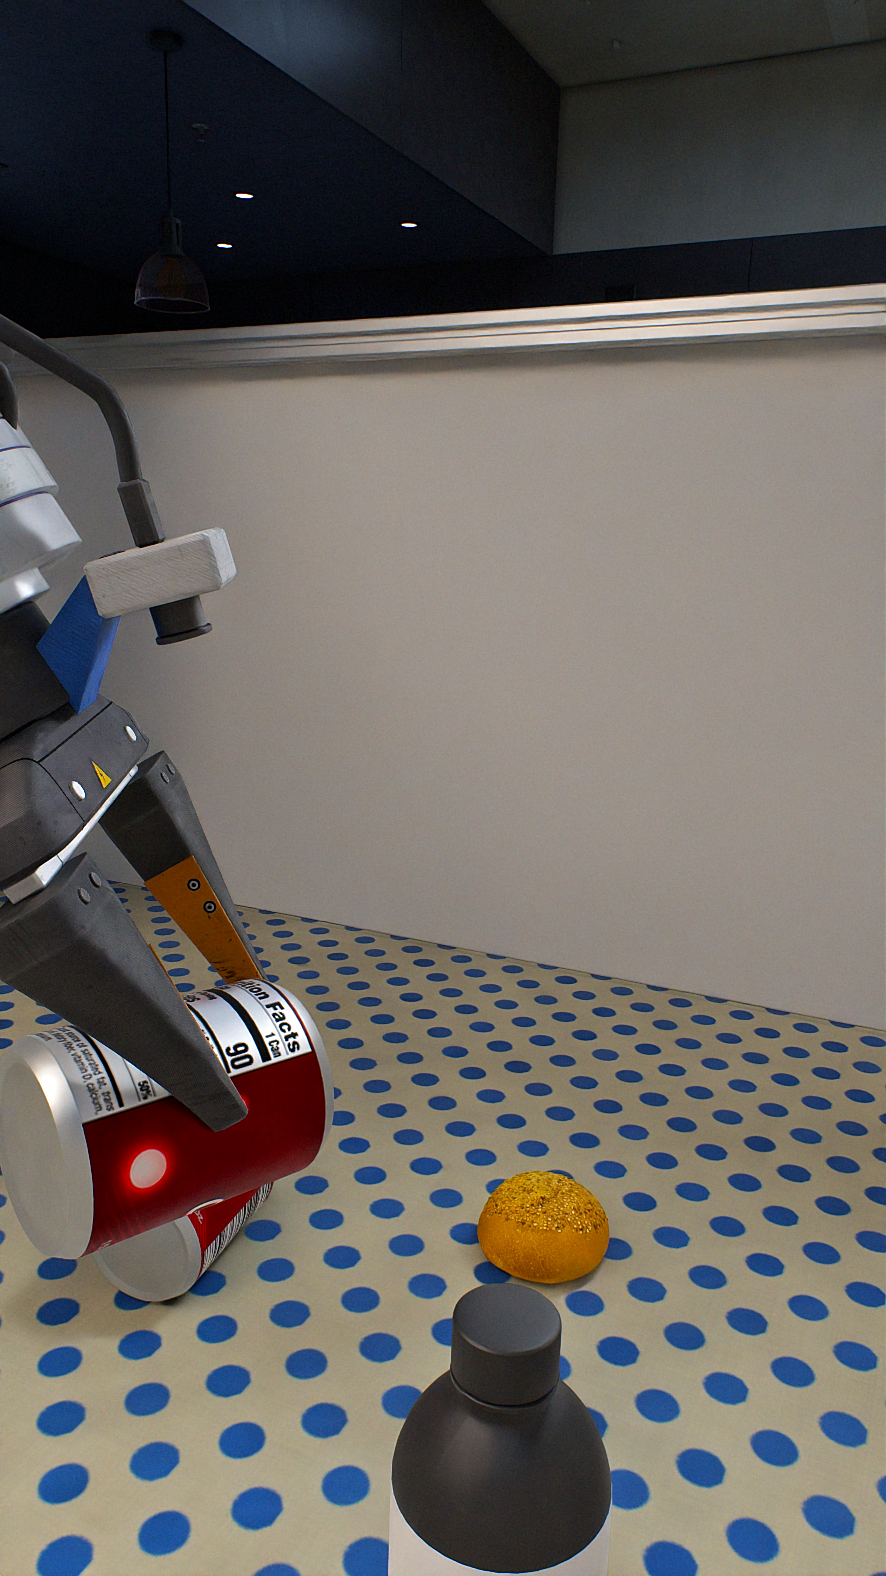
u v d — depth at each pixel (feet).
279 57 10.863
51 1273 1.977
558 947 3.440
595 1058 2.850
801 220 16.164
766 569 2.966
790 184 16.137
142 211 15.977
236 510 3.644
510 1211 2.016
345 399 3.401
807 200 16.086
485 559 3.303
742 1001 3.219
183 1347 1.806
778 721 3.027
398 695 3.515
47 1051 1.080
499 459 3.227
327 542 3.521
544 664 3.285
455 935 3.590
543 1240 1.964
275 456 3.544
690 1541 1.484
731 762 3.102
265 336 3.368
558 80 16.895
